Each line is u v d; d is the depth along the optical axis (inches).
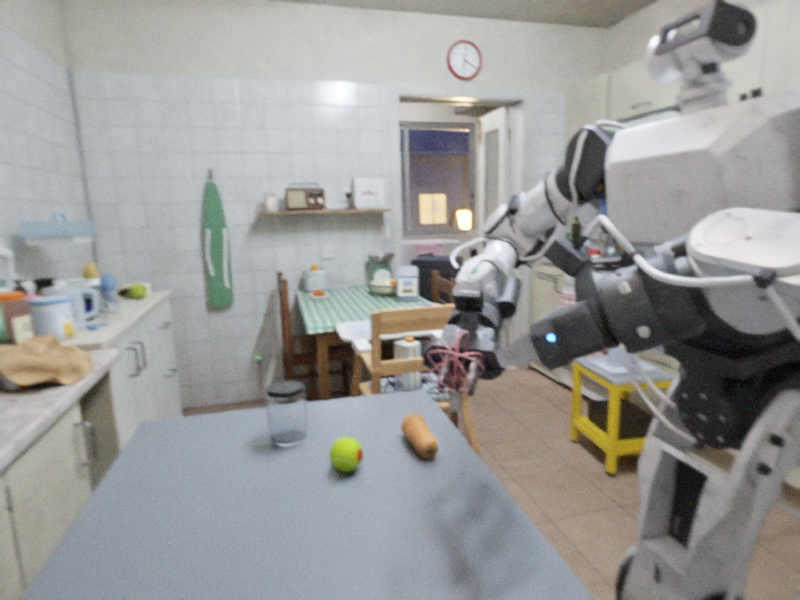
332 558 28.11
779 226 15.36
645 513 29.85
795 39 77.49
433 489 34.81
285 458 39.76
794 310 17.47
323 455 40.10
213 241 117.77
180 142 114.13
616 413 85.63
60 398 40.27
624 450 87.28
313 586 26.04
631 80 113.69
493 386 134.22
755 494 25.23
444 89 128.18
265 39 115.29
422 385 73.37
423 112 209.30
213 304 120.12
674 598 27.45
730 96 88.97
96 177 110.81
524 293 144.37
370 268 131.07
